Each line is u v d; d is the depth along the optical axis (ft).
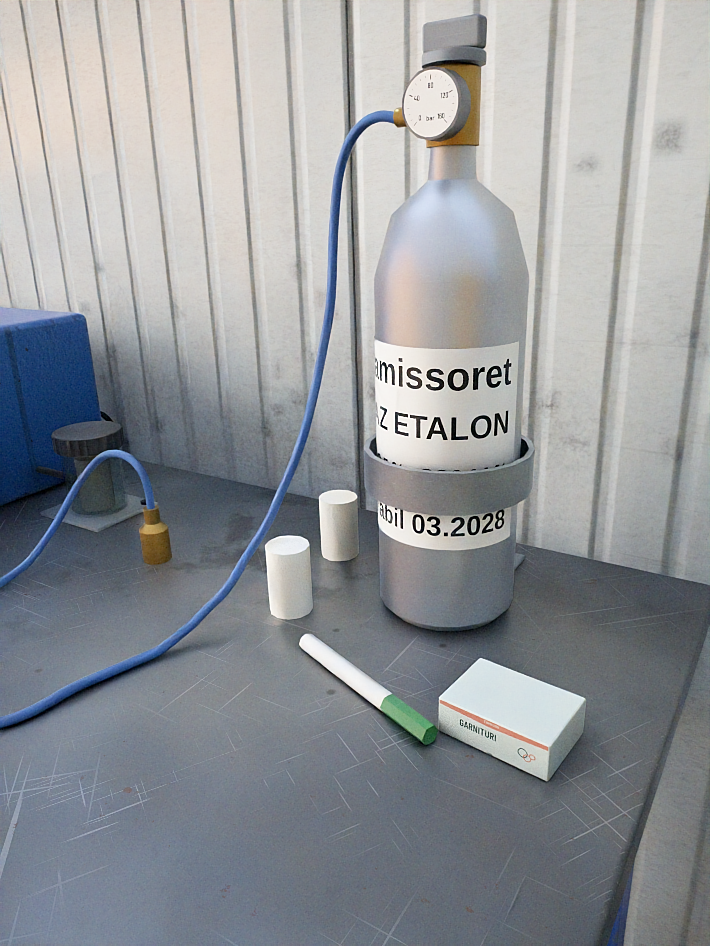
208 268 2.627
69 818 1.245
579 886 1.094
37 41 2.738
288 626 1.798
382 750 1.379
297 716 1.479
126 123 2.626
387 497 1.652
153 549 2.119
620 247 1.868
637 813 1.223
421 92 1.423
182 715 1.492
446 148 1.488
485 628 1.765
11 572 2.052
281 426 2.669
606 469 2.064
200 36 2.349
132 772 1.344
